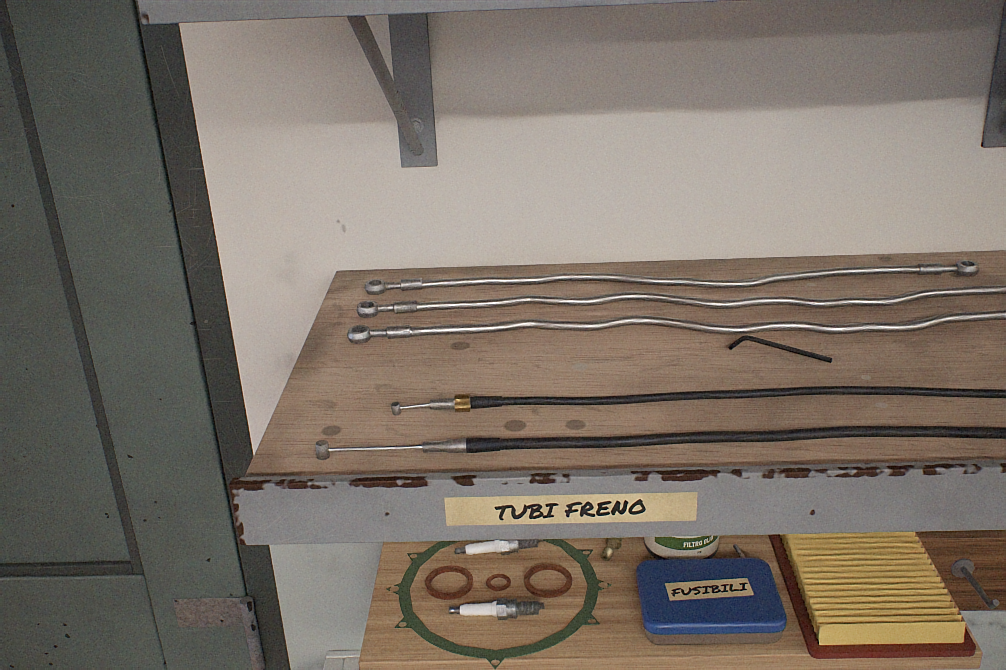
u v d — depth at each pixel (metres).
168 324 0.919
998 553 0.980
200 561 1.034
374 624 0.872
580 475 0.564
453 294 0.828
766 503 0.568
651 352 0.721
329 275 0.892
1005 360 0.689
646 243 0.872
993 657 1.061
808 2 0.784
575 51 0.804
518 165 0.845
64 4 0.800
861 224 0.861
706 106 0.821
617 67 0.809
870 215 0.857
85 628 1.075
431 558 0.949
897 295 0.775
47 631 1.078
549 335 0.753
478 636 0.853
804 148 0.834
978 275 0.819
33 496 1.017
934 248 0.868
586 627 0.858
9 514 1.027
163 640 1.080
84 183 0.863
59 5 0.801
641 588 0.861
